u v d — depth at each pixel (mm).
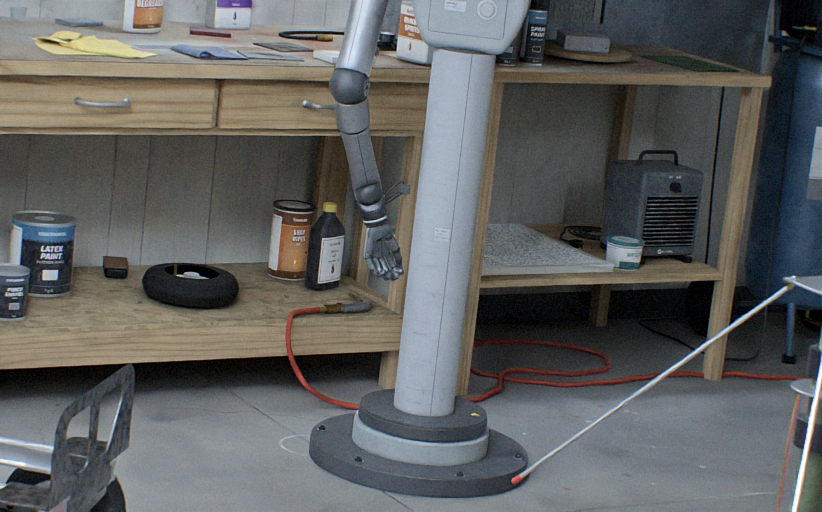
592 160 7479
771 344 7577
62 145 6560
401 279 6538
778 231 7376
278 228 6736
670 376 7041
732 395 6934
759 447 6450
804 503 3353
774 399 6942
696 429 6552
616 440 6367
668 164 7102
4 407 6060
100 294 6375
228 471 5761
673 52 7172
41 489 4628
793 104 7299
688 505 5895
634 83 6635
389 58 6402
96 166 6627
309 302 6538
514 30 5689
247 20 6613
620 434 6425
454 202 5779
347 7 6906
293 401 6390
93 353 6075
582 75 6540
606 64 6754
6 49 5838
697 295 7591
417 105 6361
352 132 5748
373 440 5859
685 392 6909
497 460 5923
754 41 6922
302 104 6183
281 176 6931
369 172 5859
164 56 6006
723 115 7699
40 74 5754
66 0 6463
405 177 6483
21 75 5774
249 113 6113
